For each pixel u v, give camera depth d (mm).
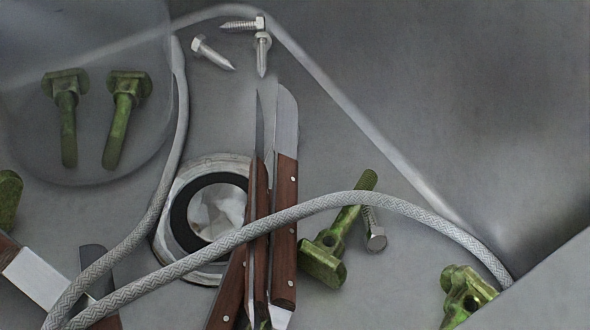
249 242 309
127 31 456
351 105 420
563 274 125
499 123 311
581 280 125
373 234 334
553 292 122
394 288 329
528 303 120
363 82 403
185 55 453
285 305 298
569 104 273
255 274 293
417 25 343
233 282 314
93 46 446
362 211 355
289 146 377
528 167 303
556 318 119
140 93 408
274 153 368
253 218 318
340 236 332
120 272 327
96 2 430
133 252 336
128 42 458
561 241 298
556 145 285
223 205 356
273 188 347
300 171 382
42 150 383
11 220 338
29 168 373
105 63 443
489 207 335
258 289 287
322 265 318
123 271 327
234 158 384
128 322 308
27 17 406
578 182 281
